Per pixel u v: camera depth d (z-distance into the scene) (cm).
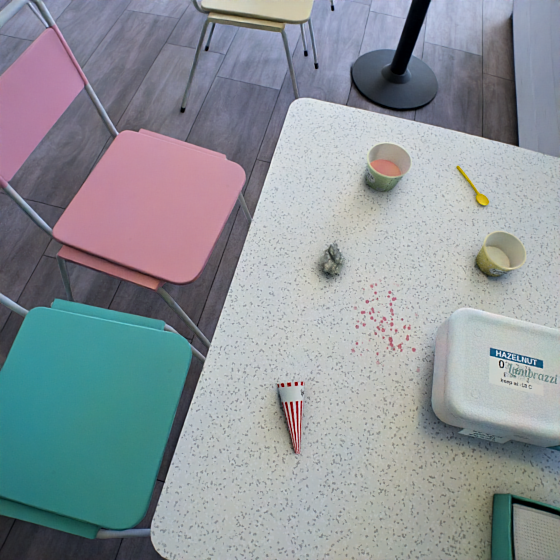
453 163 79.1
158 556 112.3
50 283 145.9
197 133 178.3
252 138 178.3
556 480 55.6
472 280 68.4
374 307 65.7
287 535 51.9
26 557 110.8
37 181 164.4
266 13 141.5
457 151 80.4
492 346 53.0
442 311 65.8
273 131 180.5
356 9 221.2
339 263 66.7
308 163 77.7
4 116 84.6
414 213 73.7
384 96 189.7
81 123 178.3
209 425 57.2
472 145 81.3
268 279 67.1
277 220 72.0
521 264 64.9
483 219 73.8
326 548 51.4
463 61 206.5
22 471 78.4
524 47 189.6
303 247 69.9
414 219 73.2
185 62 197.2
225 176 110.7
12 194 90.7
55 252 151.2
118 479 78.8
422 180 77.0
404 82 192.2
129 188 107.7
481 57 208.8
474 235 72.2
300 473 55.1
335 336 63.3
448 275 68.6
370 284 67.4
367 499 54.0
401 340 63.5
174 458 55.3
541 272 69.6
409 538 52.1
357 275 68.0
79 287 145.7
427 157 79.4
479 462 56.4
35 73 88.8
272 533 51.9
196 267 98.7
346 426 57.8
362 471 55.4
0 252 150.3
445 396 50.7
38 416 83.0
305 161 77.9
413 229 72.3
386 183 72.9
